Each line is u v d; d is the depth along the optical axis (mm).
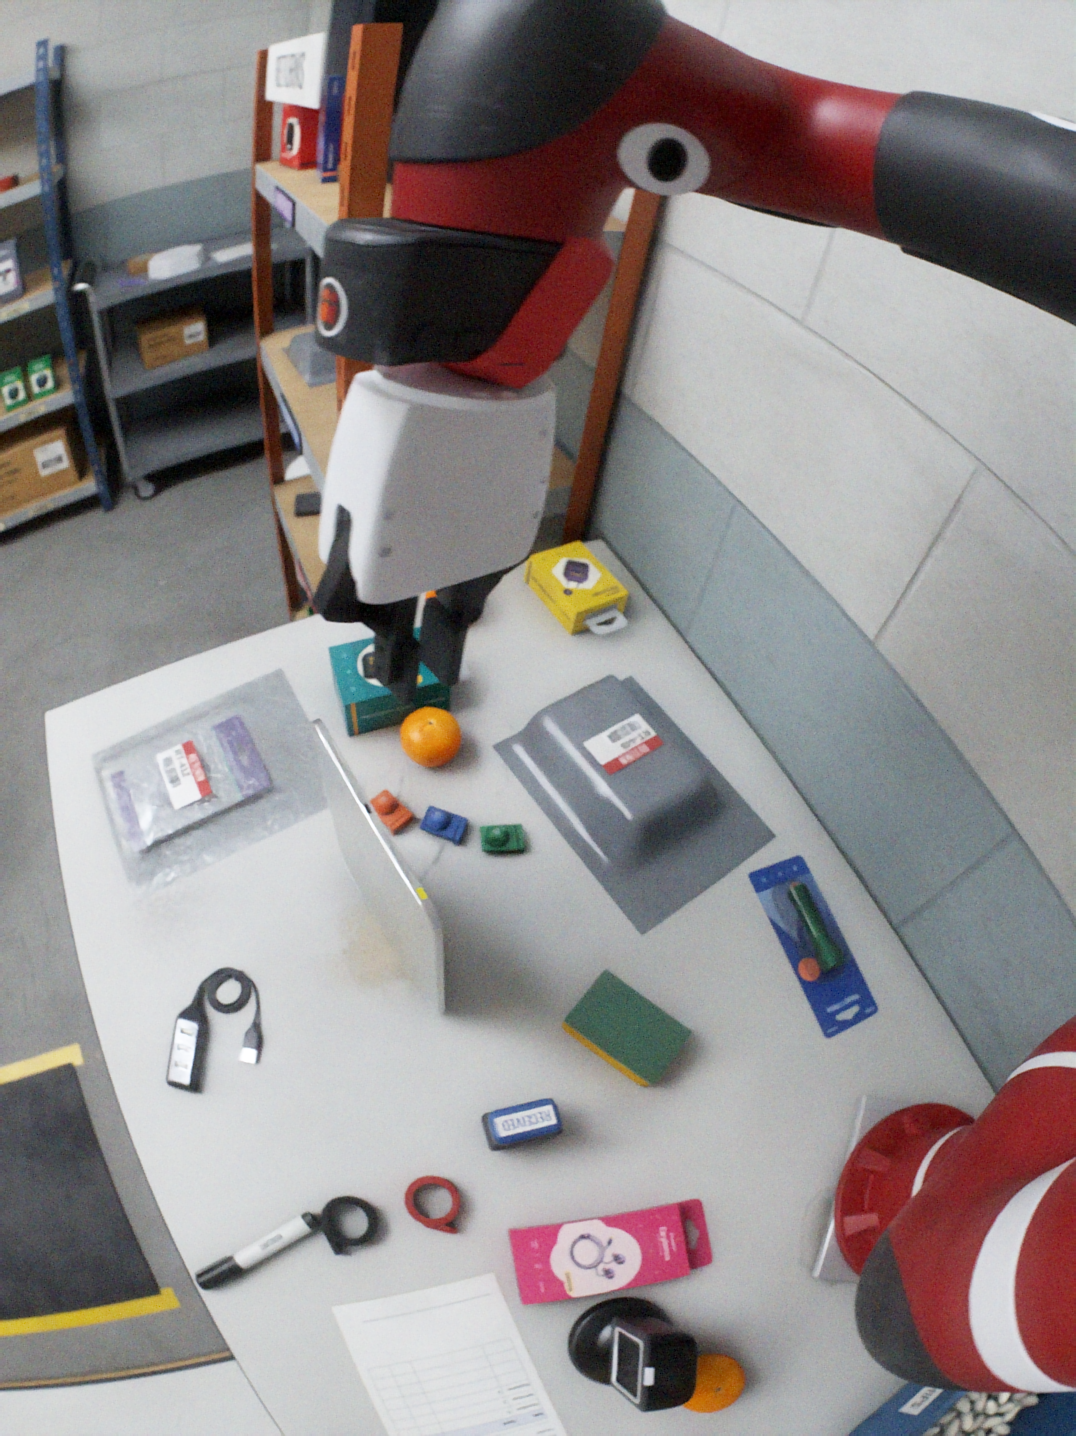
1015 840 562
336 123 646
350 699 738
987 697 552
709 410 738
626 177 198
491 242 202
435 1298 472
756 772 837
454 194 189
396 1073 590
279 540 1570
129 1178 1116
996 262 186
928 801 651
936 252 209
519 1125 522
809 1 341
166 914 629
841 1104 622
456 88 157
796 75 199
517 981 658
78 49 960
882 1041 665
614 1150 577
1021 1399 388
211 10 1108
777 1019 669
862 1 303
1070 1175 169
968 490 497
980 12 233
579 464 935
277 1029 591
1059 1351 118
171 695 772
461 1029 623
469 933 678
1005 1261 167
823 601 698
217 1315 419
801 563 707
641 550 959
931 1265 217
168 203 1693
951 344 449
